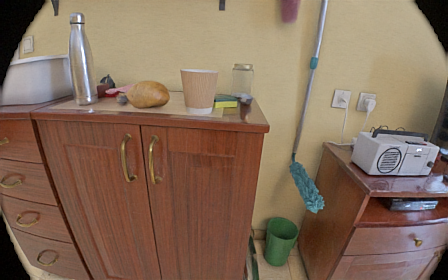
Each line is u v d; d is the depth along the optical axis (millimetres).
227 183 610
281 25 801
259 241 1269
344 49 831
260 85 903
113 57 856
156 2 768
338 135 994
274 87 905
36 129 551
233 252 723
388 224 692
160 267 769
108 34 816
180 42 834
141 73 886
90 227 701
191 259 744
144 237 700
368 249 723
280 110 948
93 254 754
